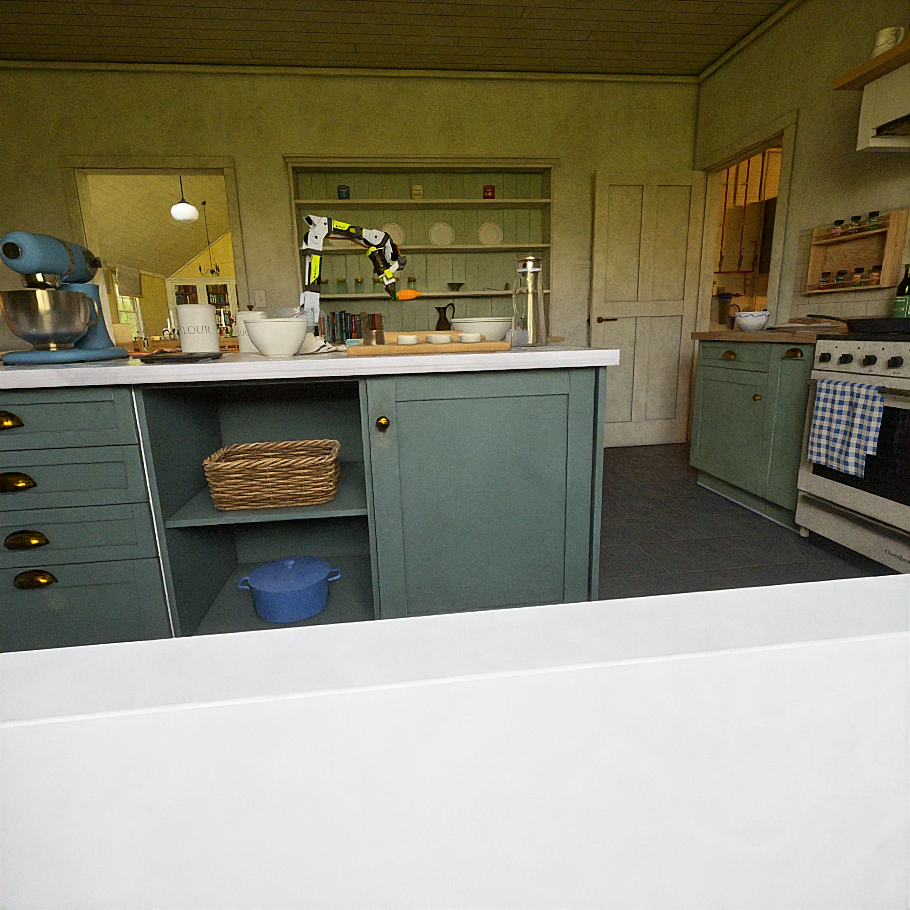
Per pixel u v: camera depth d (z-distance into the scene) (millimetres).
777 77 3093
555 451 1425
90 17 2903
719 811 135
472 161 3555
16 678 122
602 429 1397
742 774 133
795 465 2346
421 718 119
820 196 2836
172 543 1407
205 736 114
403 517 1417
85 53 3268
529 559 1488
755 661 127
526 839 130
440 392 1345
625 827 133
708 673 126
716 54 3508
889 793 141
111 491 1305
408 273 3885
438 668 121
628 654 124
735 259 5686
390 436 1355
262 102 3550
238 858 121
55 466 1284
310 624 1543
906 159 2363
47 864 116
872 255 2538
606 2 2904
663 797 132
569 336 4149
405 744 120
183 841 119
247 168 3628
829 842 142
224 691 116
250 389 1830
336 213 3739
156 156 3537
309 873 124
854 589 151
